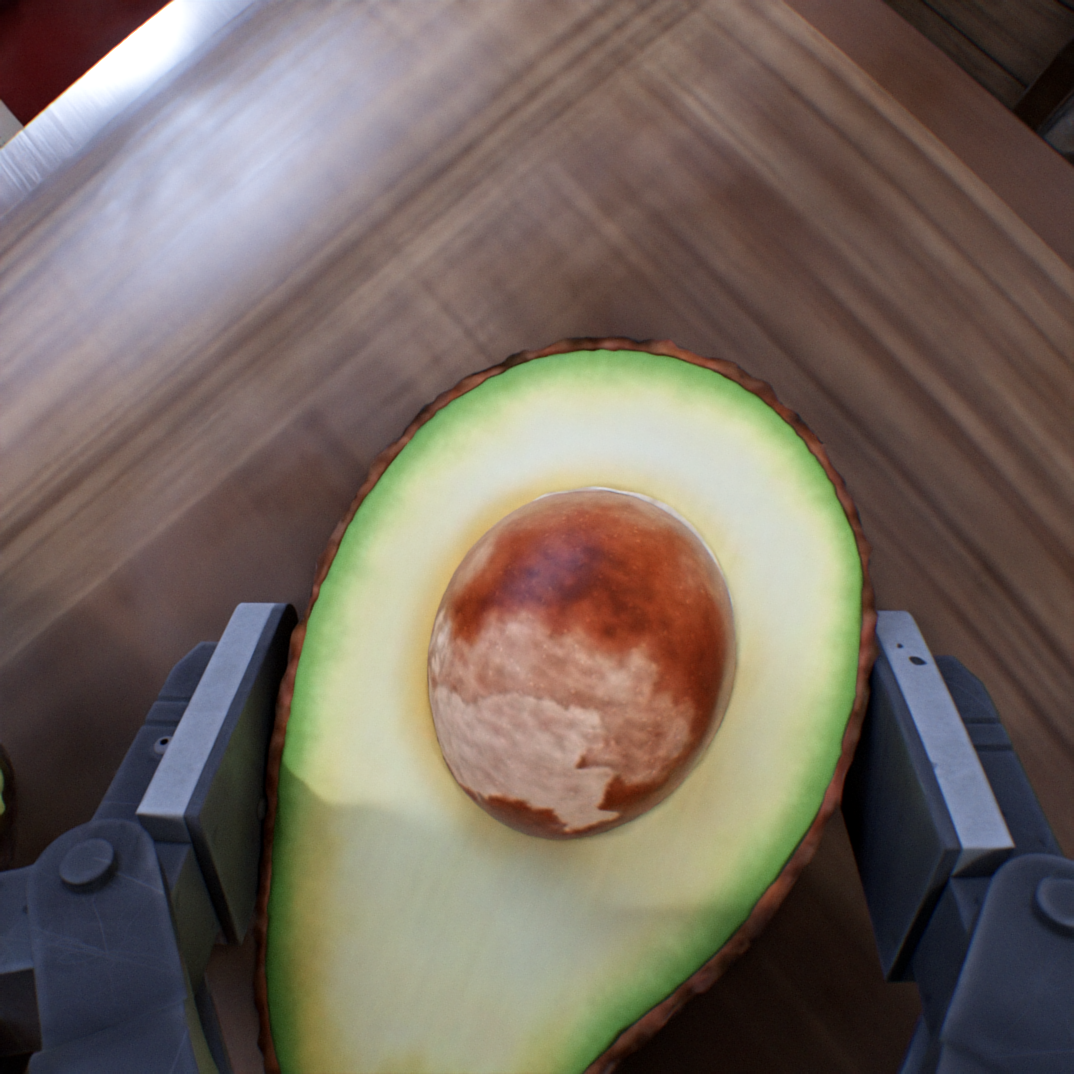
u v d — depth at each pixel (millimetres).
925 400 131
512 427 106
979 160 134
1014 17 878
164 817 87
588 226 144
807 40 142
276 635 111
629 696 82
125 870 81
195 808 88
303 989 101
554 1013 96
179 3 166
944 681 97
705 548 93
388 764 103
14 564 154
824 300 136
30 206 165
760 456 101
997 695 123
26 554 154
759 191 140
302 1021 101
